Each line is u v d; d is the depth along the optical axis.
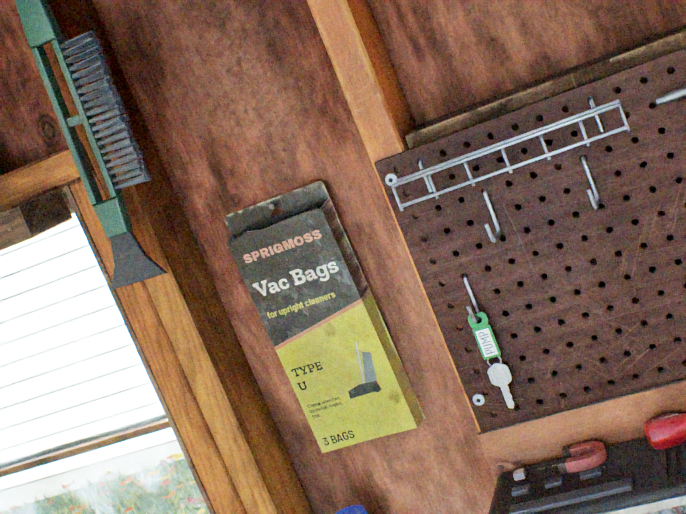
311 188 1.173
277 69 1.170
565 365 1.071
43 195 1.148
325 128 1.173
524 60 1.094
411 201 1.026
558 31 1.077
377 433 1.223
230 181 1.221
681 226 1.003
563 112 1.004
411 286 1.195
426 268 1.084
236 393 1.225
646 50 0.990
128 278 1.137
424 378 1.221
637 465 1.007
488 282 1.070
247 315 1.262
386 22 1.123
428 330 1.204
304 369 1.218
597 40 1.069
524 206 1.039
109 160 1.117
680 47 0.981
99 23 1.205
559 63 1.086
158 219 1.187
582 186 1.018
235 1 1.162
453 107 1.128
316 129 1.176
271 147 1.196
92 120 1.099
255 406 1.257
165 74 1.208
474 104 1.108
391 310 1.210
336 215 1.177
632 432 1.067
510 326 1.076
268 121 1.189
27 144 1.282
